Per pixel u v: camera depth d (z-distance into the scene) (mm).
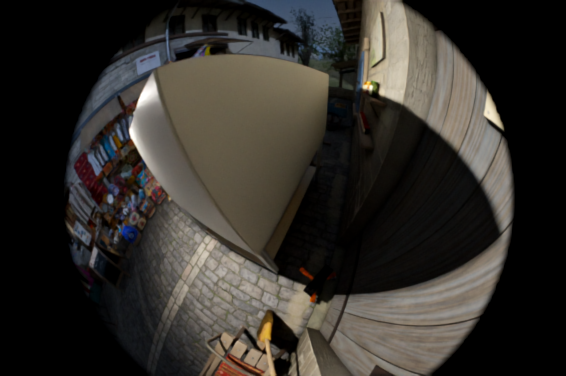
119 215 1139
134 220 1245
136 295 626
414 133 336
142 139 231
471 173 80
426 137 283
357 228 963
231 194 303
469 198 89
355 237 1067
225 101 191
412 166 402
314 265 1196
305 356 352
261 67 221
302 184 1589
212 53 2189
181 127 136
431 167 264
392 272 355
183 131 142
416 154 368
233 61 150
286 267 1199
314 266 1187
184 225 1540
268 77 262
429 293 131
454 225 132
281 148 486
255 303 959
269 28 2968
